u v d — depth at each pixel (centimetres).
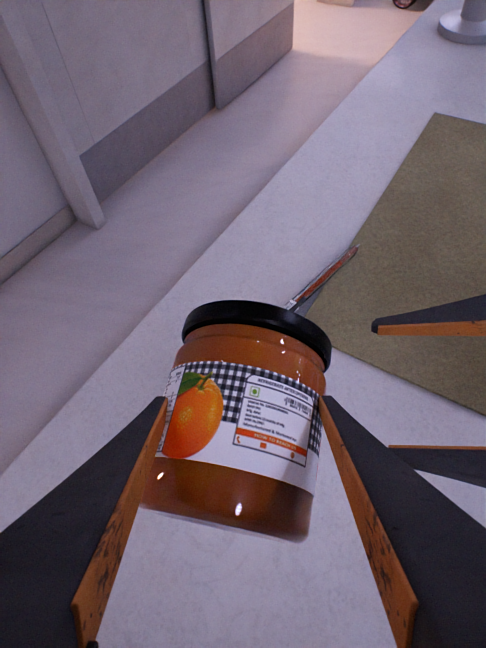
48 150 172.9
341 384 34.6
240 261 42.8
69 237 200.0
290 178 49.7
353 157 51.3
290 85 267.4
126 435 12.9
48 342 166.8
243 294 40.4
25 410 150.8
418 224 43.9
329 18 319.5
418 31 69.1
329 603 26.3
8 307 177.9
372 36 299.1
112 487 10.3
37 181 180.5
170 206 208.5
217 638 25.6
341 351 36.3
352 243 42.9
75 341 166.4
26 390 155.3
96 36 171.3
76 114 178.3
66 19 158.2
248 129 242.5
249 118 248.8
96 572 8.1
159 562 28.0
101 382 35.9
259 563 27.7
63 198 195.3
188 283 41.5
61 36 159.3
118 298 177.5
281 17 266.3
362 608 26.0
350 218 45.4
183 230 198.5
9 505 30.6
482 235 42.5
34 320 173.3
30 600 7.2
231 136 239.5
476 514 28.6
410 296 38.8
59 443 33.0
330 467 30.9
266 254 43.1
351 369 35.3
